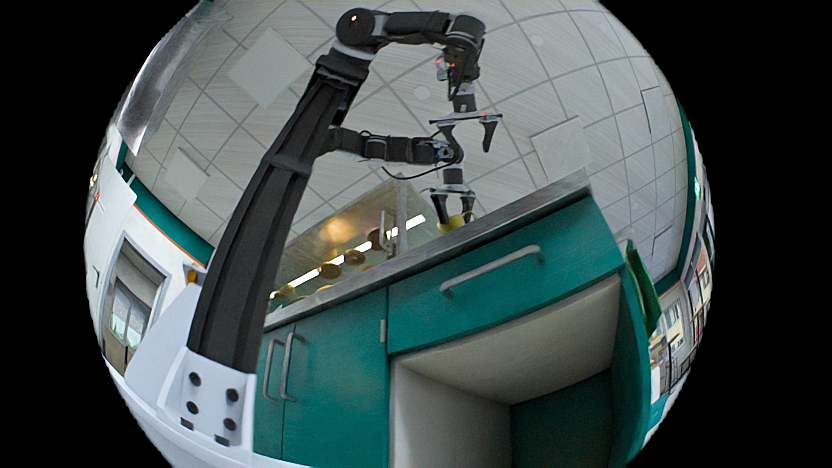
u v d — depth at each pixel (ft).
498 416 2.677
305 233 4.440
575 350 1.782
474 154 8.816
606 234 1.250
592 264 1.235
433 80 7.080
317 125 1.385
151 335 0.488
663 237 11.009
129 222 7.794
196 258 10.944
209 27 3.054
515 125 7.949
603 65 5.630
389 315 1.887
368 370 1.731
